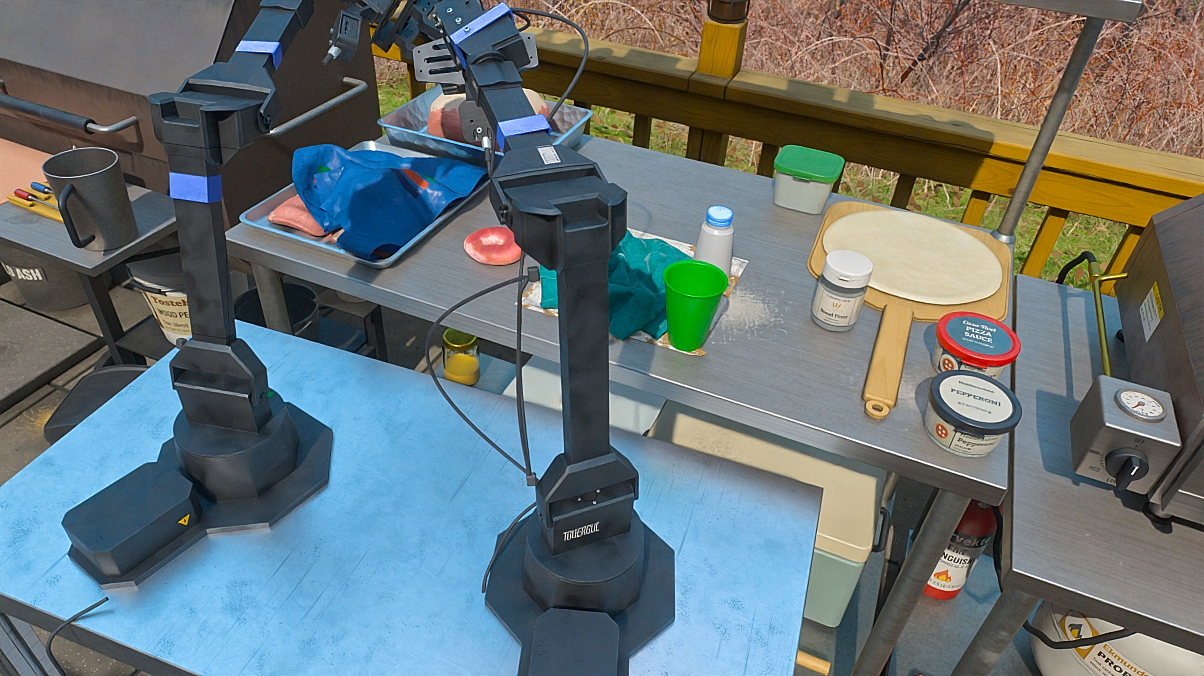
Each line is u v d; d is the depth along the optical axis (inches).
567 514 30.68
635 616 33.15
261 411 36.18
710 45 74.41
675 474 39.97
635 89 78.23
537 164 28.16
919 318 45.53
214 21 53.65
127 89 54.98
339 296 70.63
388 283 45.69
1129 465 35.16
